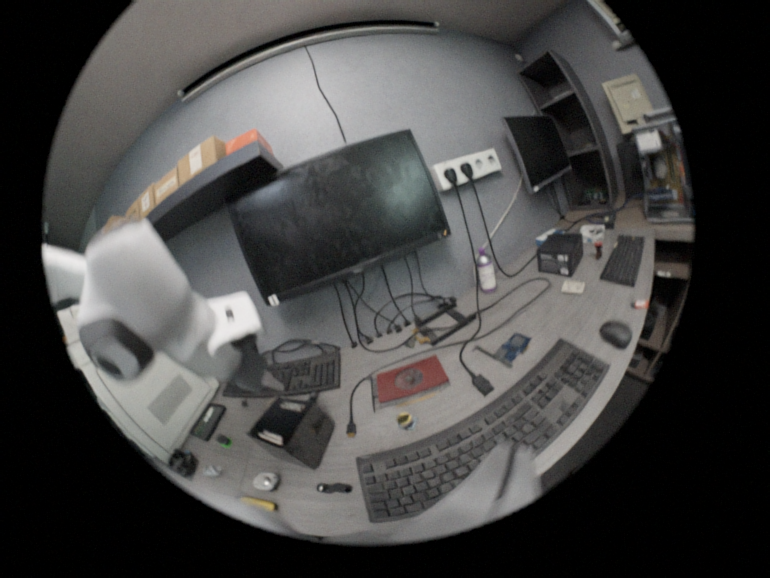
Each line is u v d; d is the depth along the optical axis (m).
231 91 0.483
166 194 0.303
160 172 0.445
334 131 0.540
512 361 0.243
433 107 0.581
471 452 0.093
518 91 0.652
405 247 0.468
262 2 0.248
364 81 0.548
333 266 0.448
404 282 0.573
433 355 0.366
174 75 0.310
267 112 0.509
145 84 0.216
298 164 0.432
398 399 0.278
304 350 0.534
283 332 0.525
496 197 0.616
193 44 0.248
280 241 0.431
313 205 0.440
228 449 0.114
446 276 0.591
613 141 0.360
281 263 0.432
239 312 0.163
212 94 0.470
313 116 0.530
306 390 0.354
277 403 0.236
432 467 0.092
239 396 0.325
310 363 0.463
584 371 0.092
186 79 0.379
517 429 0.092
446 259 0.590
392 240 0.465
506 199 0.624
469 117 0.601
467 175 0.542
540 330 0.269
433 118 0.580
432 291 0.586
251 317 0.162
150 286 0.072
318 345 0.532
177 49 0.212
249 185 0.417
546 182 0.546
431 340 0.415
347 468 0.123
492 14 0.415
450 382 0.279
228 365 0.126
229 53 0.410
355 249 0.454
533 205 0.650
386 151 0.460
